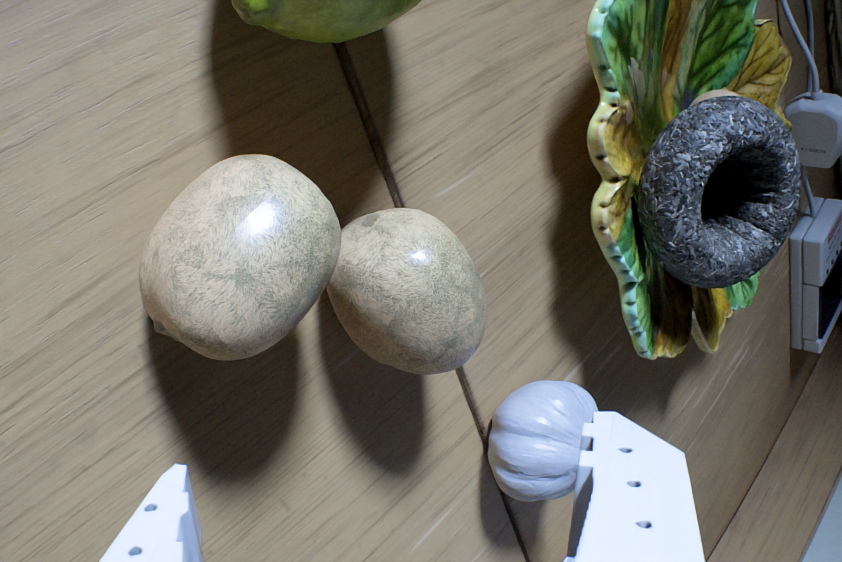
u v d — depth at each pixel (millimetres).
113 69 148
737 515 532
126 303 161
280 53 179
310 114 189
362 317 177
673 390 390
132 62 151
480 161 240
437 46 217
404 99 212
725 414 466
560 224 280
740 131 241
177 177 165
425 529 254
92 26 143
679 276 266
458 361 186
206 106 167
